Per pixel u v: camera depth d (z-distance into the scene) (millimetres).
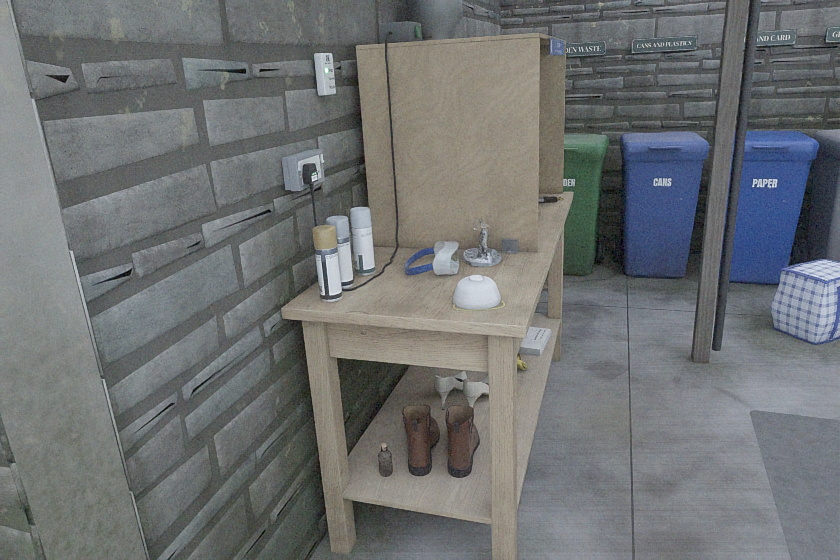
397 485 1749
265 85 1448
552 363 2868
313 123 1678
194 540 1273
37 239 880
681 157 3519
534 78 1706
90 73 959
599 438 2283
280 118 1511
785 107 3858
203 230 1251
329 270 1533
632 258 3847
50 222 899
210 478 1306
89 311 988
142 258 1083
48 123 897
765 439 2219
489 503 1657
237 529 1411
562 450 2225
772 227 3515
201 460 1273
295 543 1689
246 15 1345
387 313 1465
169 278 1161
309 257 1700
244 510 1438
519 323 1367
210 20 1236
